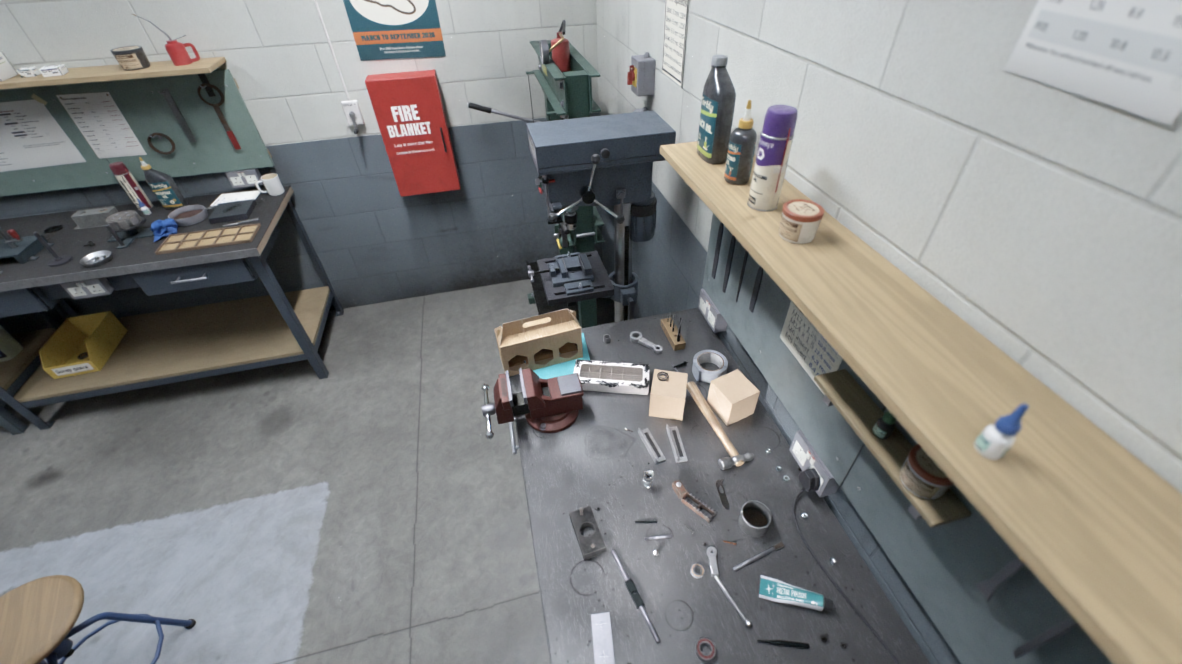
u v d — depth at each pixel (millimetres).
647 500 1250
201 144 2484
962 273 772
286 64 2390
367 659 1765
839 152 994
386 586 1955
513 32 2543
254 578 1987
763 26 1169
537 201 3181
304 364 2921
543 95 2777
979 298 752
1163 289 537
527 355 1550
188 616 1883
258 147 2556
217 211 2440
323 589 1950
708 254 1635
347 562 2029
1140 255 551
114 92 2266
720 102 1148
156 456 2443
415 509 2204
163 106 2346
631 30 2093
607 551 1153
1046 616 699
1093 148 577
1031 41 618
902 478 830
